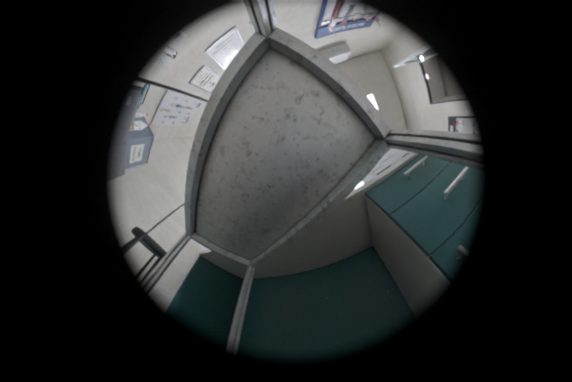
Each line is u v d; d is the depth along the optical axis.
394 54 0.998
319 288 0.552
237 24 0.289
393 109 1.836
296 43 0.127
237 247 0.451
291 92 0.205
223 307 0.492
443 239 0.101
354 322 0.265
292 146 0.260
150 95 0.301
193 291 0.409
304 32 0.577
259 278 0.835
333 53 0.970
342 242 0.550
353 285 0.462
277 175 0.291
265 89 0.199
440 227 0.122
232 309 0.533
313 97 0.211
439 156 0.098
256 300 0.612
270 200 0.325
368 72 1.505
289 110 0.223
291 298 0.555
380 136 0.226
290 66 0.176
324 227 0.476
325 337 0.244
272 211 0.345
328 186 0.311
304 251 0.569
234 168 0.278
